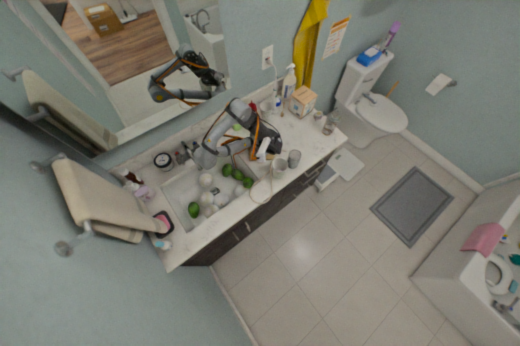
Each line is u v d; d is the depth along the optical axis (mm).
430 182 1966
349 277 1595
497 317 1109
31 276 339
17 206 397
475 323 1279
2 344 256
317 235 1734
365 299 1530
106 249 564
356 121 1855
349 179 1949
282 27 956
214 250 1193
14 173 440
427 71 1721
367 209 1845
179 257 848
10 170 436
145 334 495
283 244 1696
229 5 731
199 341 714
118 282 524
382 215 1811
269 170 1033
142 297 576
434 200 1886
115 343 404
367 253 1677
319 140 1129
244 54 932
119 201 640
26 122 595
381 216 1807
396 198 1887
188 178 1098
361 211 1835
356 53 1615
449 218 1822
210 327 876
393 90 2038
